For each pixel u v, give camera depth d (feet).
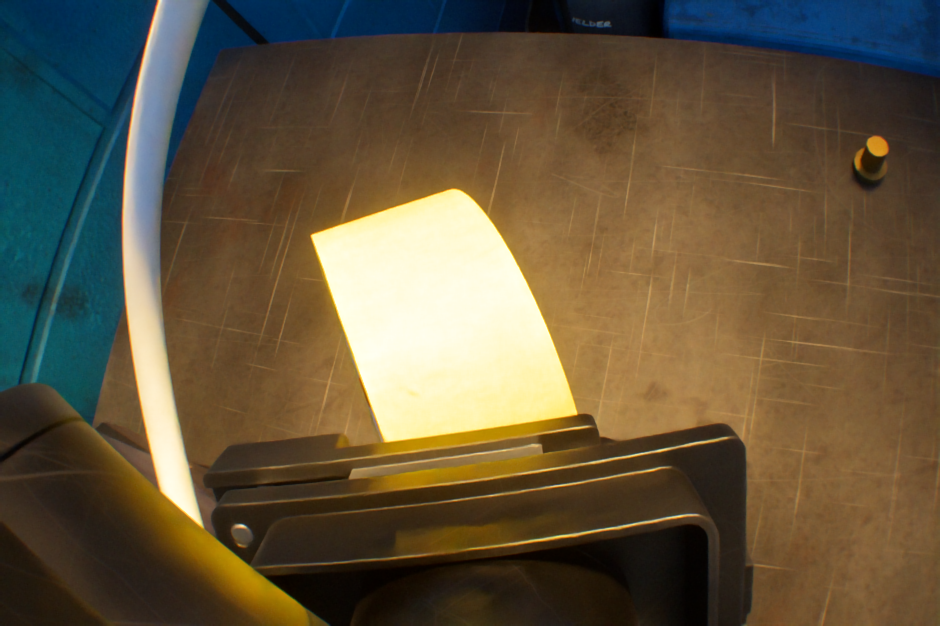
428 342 0.575
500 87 1.438
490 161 1.388
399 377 0.563
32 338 1.398
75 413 0.193
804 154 1.210
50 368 1.452
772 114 1.252
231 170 1.583
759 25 2.011
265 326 1.419
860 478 1.015
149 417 0.342
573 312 1.247
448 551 0.361
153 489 0.195
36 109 1.300
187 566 0.167
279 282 1.442
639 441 0.427
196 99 1.829
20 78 1.233
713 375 1.144
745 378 1.126
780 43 2.012
